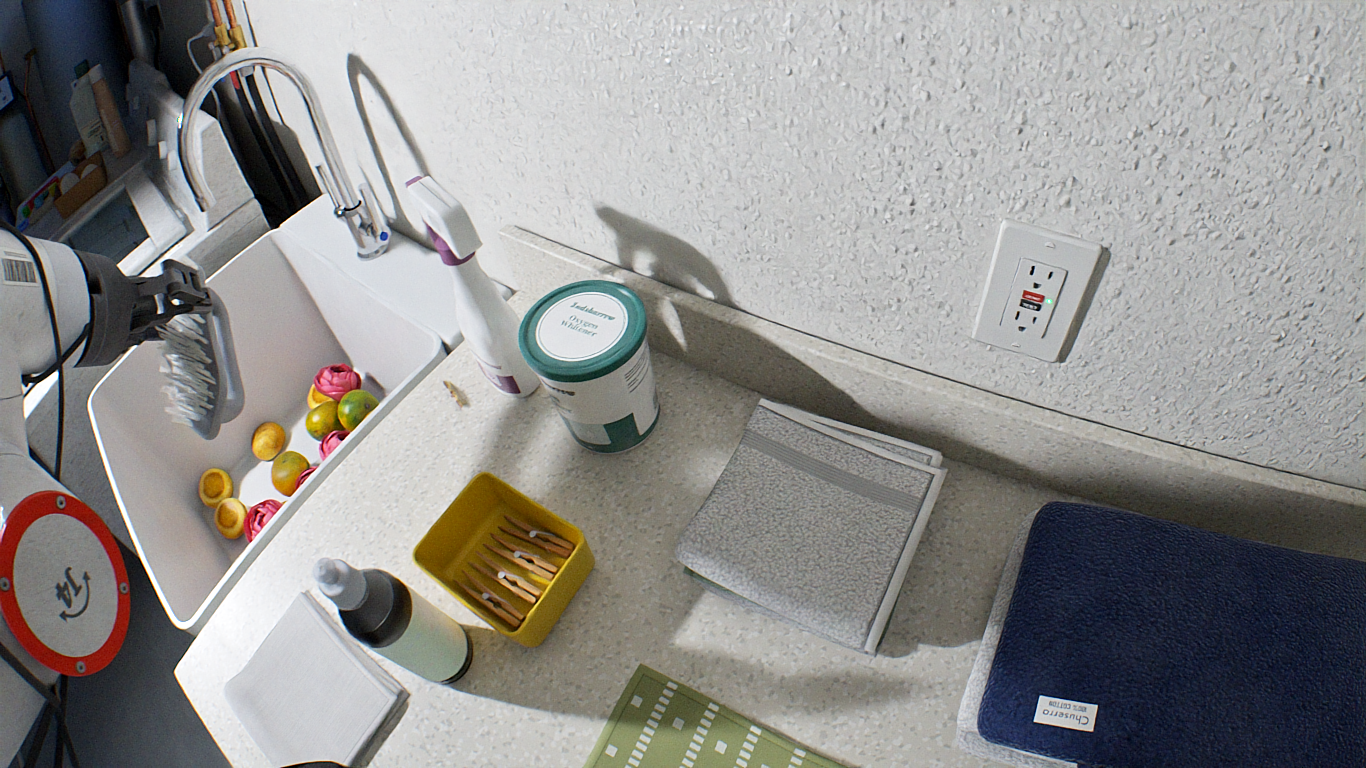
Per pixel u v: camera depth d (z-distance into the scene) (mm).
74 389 370
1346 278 315
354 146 690
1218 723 258
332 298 752
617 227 543
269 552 339
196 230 640
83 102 718
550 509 445
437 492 435
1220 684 279
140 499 369
